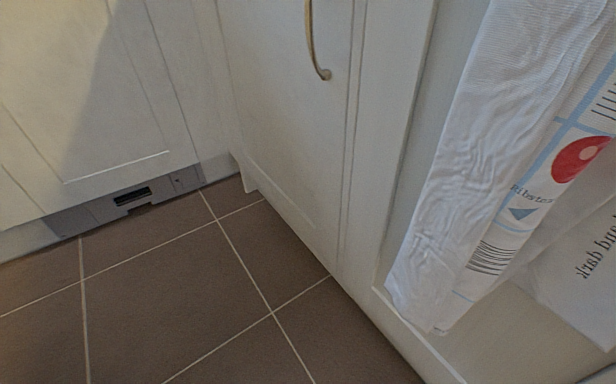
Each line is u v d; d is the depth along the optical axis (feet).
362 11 1.083
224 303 2.689
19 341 2.465
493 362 1.263
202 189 4.022
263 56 1.963
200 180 3.979
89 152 2.917
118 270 3.006
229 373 2.234
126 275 2.955
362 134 1.366
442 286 1.009
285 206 2.752
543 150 0.604
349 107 1.369
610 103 0.503
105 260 3.109
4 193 2.671
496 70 0.631
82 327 2.545
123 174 3.203
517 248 0.788
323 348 2.359
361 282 2.007
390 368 2.233
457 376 1.509
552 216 0.714
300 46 1.552
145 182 3.530
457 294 0.999
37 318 2.620
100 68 2.611
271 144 2.487
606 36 0.480
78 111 2.685
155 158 3.316
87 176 3.006
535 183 0.639
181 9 2.708
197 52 2.982
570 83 0.531
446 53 0.903
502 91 0.635
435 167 0.855
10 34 2.190
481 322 1.229
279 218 3.539
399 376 2.189
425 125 1.075
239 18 2.045
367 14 1.069
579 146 0.557
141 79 2.821
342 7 1.159
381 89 1.155
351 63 1.241
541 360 1.052
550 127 0.580
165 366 2.285
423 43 0.929
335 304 2.653
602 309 0.688
